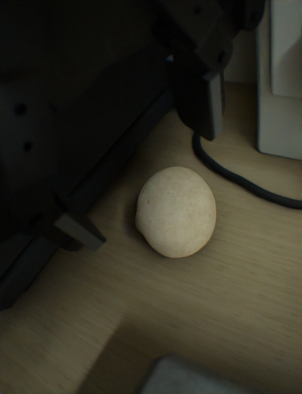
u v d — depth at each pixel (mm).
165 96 259
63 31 54
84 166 188
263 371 120
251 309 142
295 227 168
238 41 273
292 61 146
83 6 53
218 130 126
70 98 67
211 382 73
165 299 158
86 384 134
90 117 182
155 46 222
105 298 166
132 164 244
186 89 112
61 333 156
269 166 207
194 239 152
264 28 149
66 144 170
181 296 157
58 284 180
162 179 156
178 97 123
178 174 159
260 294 146
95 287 173
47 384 137
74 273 183
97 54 63
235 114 259
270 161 210
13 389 138
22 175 63
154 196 152
